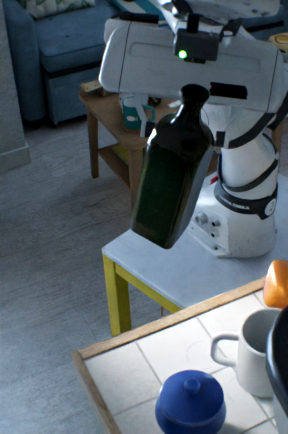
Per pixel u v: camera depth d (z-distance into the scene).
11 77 2.504
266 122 1.056
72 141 2.911
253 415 0.769
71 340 2.007
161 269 1.238
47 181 2.677
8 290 2.188
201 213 1.274
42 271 2.257
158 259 1.260
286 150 2.794
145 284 1.235
